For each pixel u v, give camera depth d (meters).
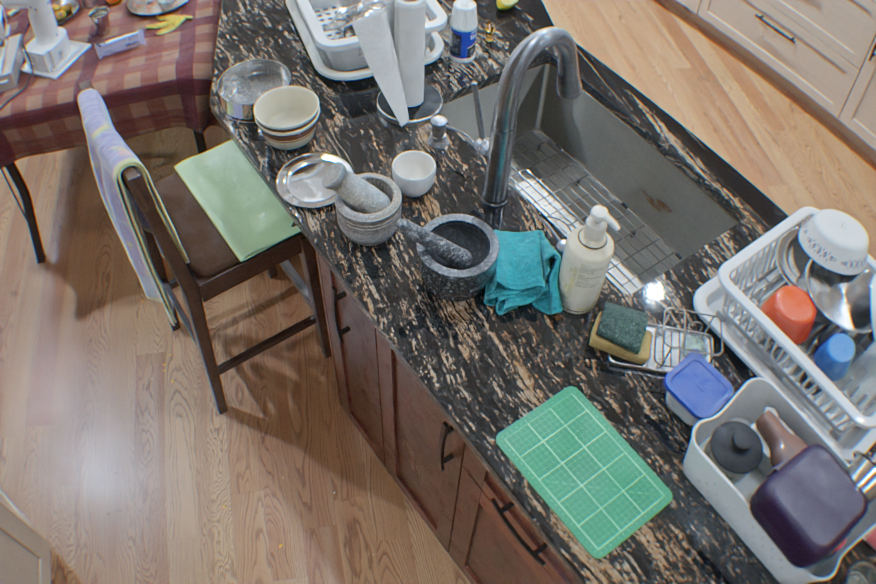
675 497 1.184
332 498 2.110
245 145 1.639
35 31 1.977
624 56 3.414
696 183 1.655
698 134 3.101
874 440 1.213
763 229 1.546
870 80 2.820
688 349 1.262
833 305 1.274
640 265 1.777
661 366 1.315
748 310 1.264
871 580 1.022
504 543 1.471
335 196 1.429
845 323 1.253
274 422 2.245
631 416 1.273
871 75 2.794
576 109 1.902
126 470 2.122
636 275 1.761
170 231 1.653
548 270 1.374
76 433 2.182
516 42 1.904
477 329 1.369
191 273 1.821
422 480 1.792
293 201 1.528
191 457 2.162
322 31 1.702
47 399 2.245
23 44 1.989
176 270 1.702
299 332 2.439
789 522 0.973
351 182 1.381
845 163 3.063
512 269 1.404
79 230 2.672
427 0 1.794
